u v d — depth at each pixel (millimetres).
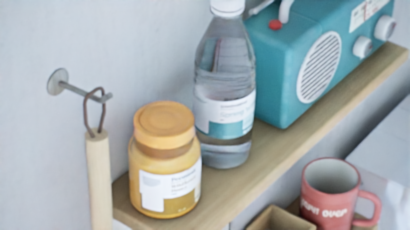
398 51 1273
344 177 1449
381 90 1619
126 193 1058
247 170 1091
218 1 976
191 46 1092
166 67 1068
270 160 1104
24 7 849
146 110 1000
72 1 897
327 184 1469
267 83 1110
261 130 1144
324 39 1118
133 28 990
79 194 1032
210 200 1053
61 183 998
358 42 1190
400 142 1553
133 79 1027
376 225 1468
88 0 915
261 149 1118
